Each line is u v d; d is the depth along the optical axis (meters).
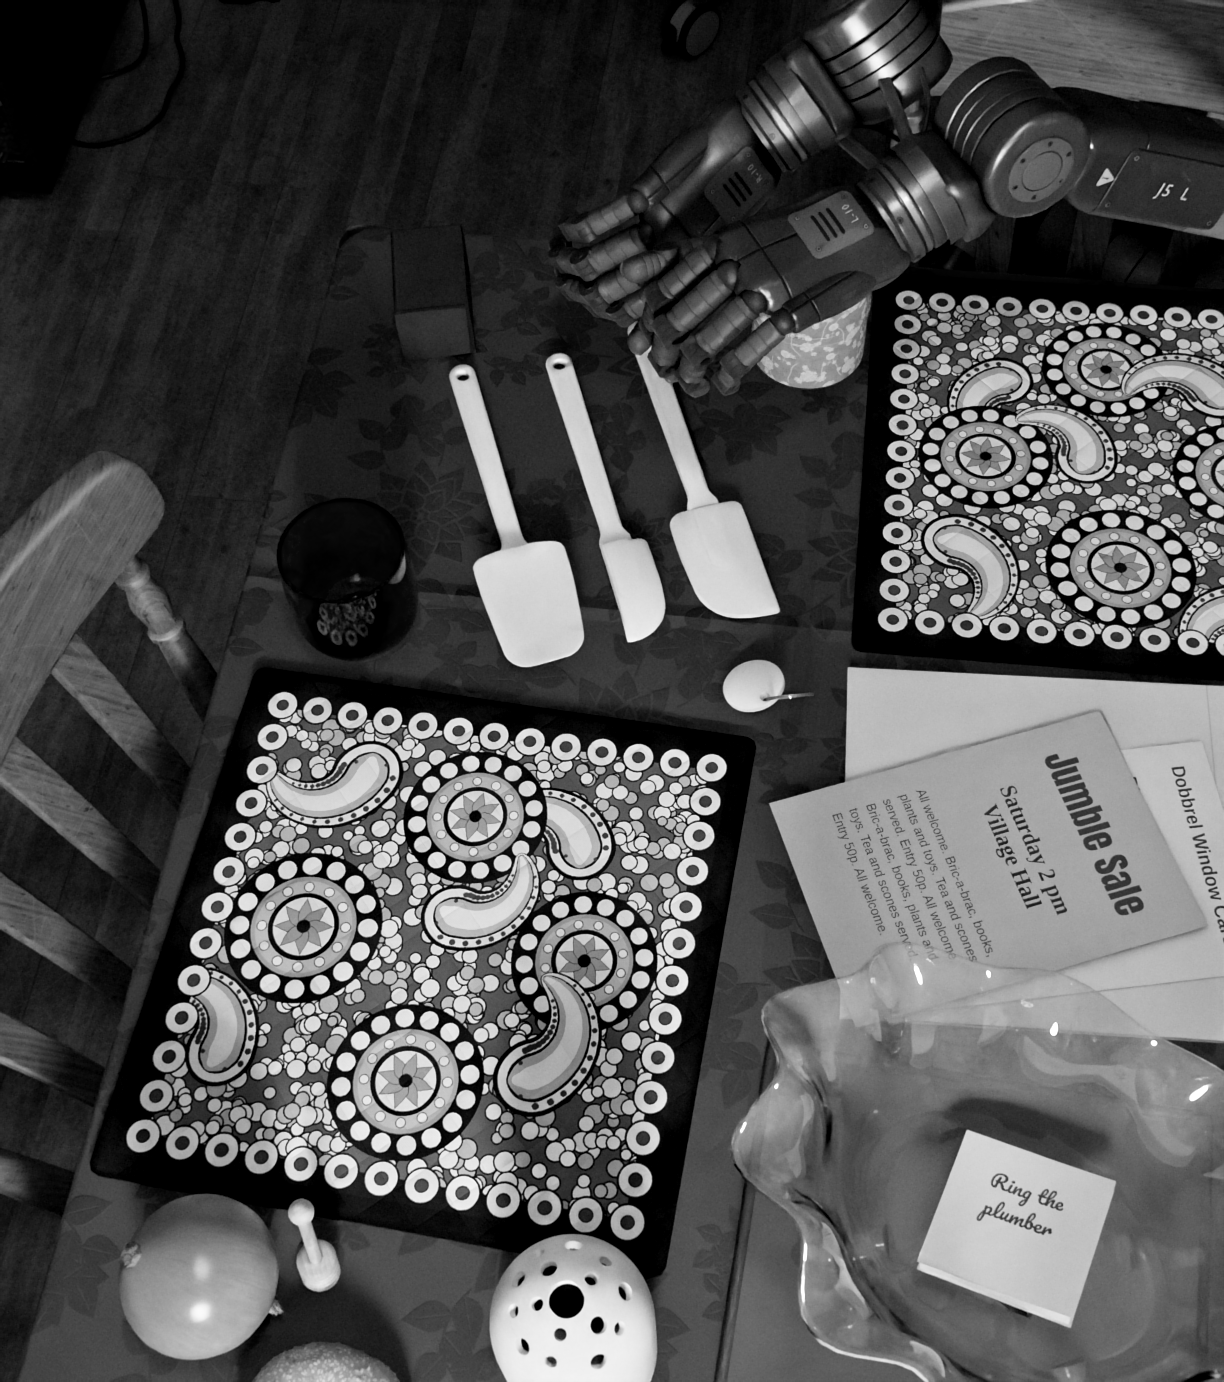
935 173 1.045
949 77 1.375
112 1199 0.996
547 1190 0.987
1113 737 1.115
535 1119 1.007
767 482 1.226
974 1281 0.890
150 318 2.312
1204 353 1.264
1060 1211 0.908
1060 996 1.032
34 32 2.277
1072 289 1.297
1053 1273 0.888
